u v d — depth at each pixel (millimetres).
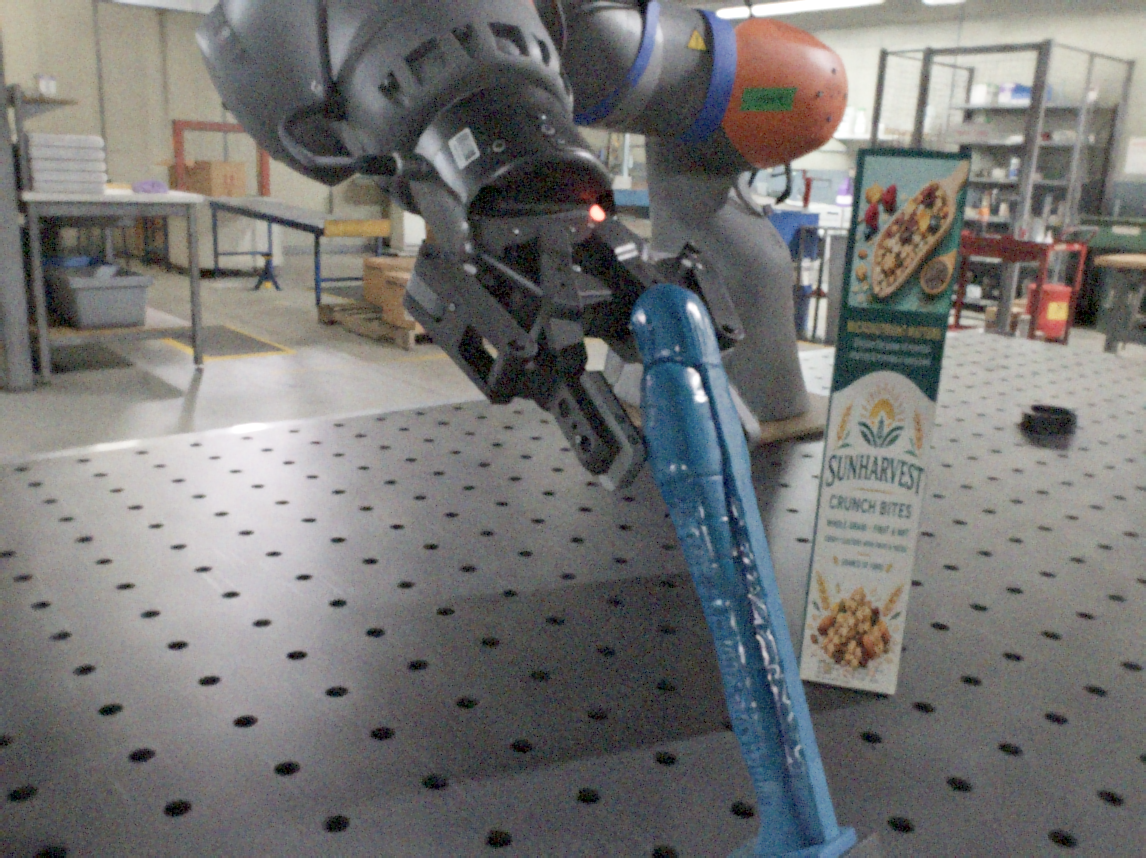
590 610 651
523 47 409
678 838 433
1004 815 460
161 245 9359
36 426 4030
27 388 4590
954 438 1136
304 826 429
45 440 3848
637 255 385
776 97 1018
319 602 644
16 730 489
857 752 505
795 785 300
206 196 8682
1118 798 480
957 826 450
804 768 299
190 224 4978
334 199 11449
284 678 549
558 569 715
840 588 554
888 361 518
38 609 616
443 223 389
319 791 453
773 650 307
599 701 541
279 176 10971
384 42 402
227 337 6077
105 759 469
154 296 7650
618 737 508
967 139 7775
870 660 558
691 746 503
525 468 948
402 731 504
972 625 656
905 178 496
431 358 5786
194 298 5074
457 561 721
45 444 3797
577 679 563
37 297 4606
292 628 607
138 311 4991
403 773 470
